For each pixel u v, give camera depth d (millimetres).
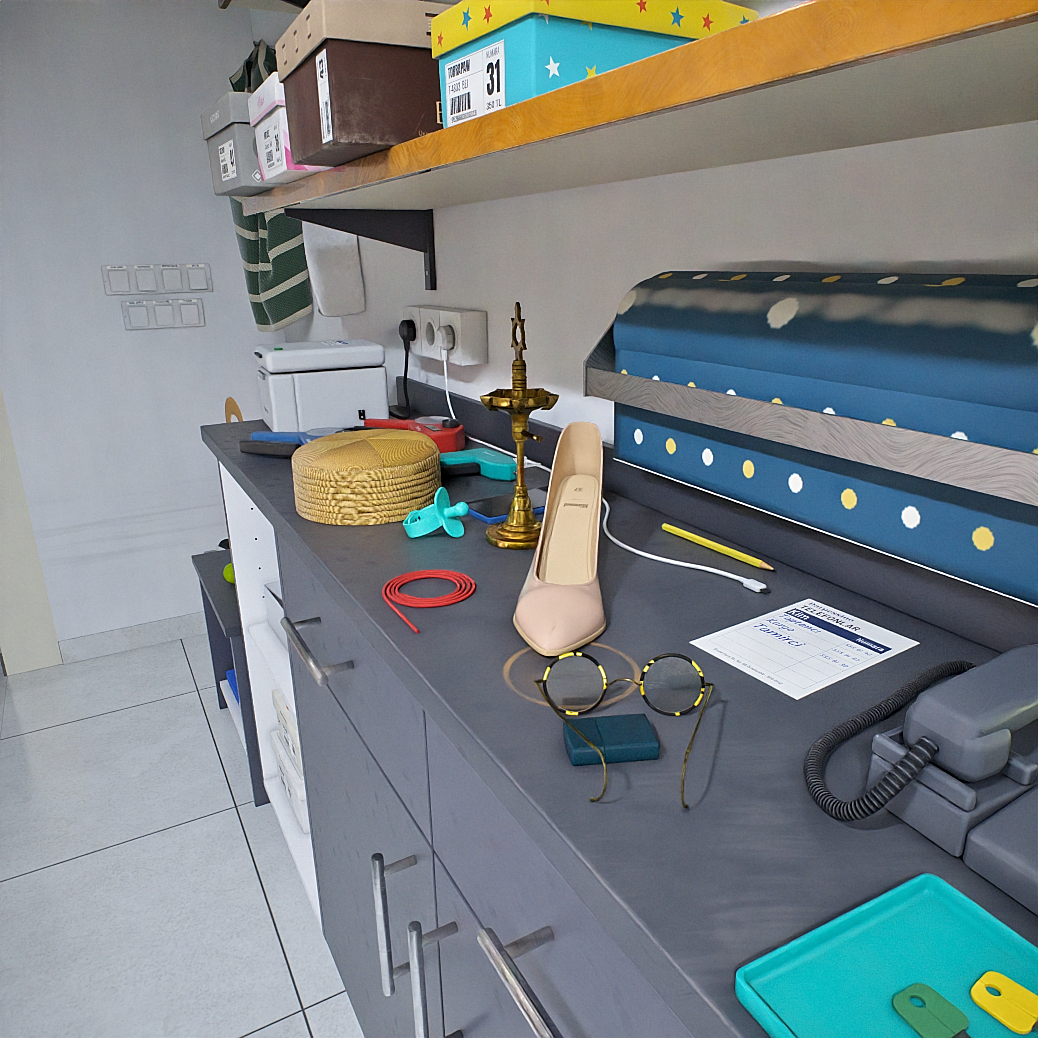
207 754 2027
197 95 2260
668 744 505
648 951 367
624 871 402
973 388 475
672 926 369
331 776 1071
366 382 1424
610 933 397
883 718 529
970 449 463
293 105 864
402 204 1259
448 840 672
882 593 696
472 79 645
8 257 2150
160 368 2405
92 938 1480
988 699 413
